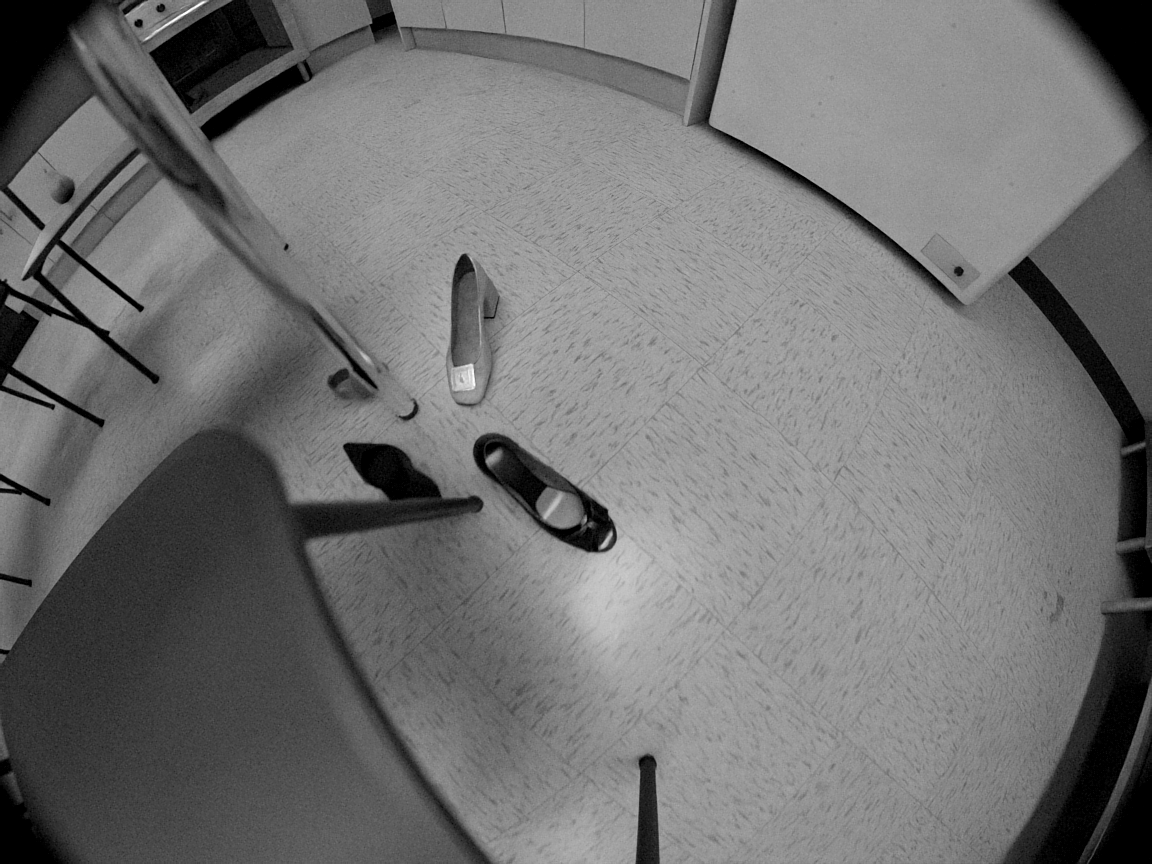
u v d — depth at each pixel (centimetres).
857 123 55.3
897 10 29.0
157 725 8.1
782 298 67.8
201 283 76.6
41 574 49.0
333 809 7.9
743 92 68.6
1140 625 36.7
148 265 84.6
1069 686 37.8
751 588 51.7
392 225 76.6
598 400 61.2
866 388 61.6
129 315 76.7
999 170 37.6
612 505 56.0
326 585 52.5
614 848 39.5
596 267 70.0
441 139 89.4
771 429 59.2
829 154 66.6
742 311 66.6
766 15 47.5
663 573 52.8
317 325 34.9
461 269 59.1
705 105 85.8
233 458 11.7
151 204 103.7
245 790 7.8
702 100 83.1
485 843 39.8
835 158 66.2
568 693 47.8
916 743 41.0
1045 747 34.2
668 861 38.3
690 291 68.0
